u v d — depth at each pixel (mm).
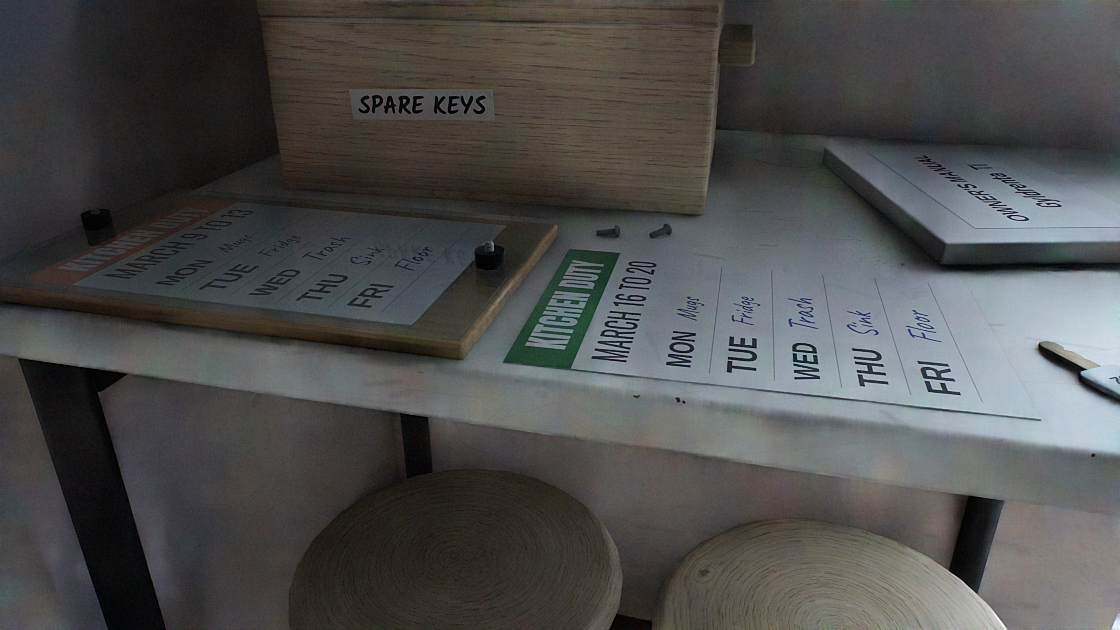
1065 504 308
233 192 585
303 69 548
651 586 1034
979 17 682
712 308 406
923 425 313
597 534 687
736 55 538
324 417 856
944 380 342
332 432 877
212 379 390
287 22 537
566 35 505
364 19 526
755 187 594
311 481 844
